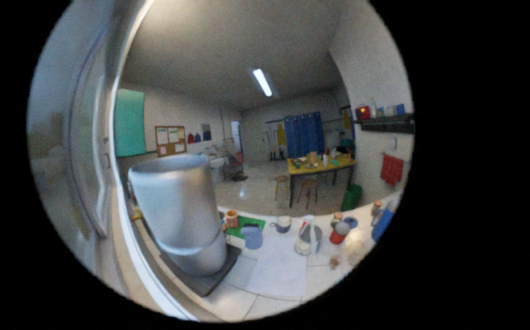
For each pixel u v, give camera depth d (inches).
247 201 67.80
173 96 80.42
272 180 92.88
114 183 17.19
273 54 47.68
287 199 54.74
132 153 26.45
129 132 26.74
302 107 134.04
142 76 49.47
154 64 43.57
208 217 6.05
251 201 66.62
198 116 102.77
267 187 81.97
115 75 20.61
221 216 20.81
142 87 57.29
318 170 37.42
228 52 46.83
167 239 4.09
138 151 28.48
